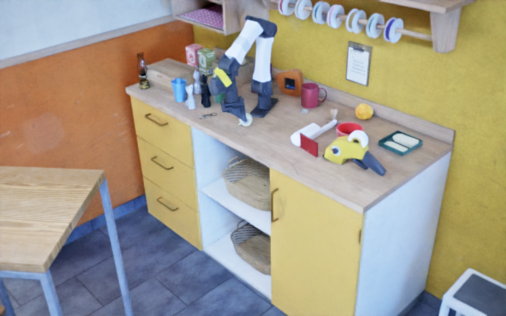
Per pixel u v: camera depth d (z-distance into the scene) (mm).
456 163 2214
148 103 2655
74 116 2857
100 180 1891
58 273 2902
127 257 2997
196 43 3227
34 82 2636
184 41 3183
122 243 3102
